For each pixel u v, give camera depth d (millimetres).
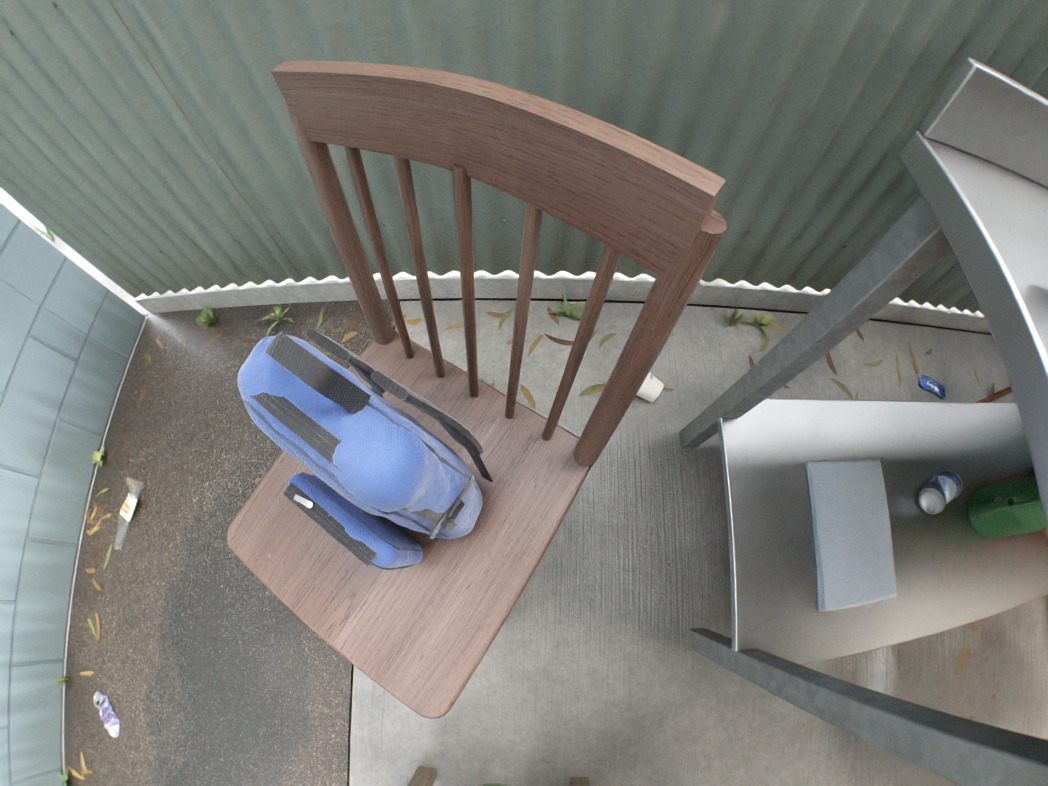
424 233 958
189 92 552
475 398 602
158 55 481
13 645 654
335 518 394
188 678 823
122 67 477
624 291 1139
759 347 1107
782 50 475
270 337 306
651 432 1032
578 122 207
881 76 465
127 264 1011
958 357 1057
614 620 868
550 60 556
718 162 721
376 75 244
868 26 399
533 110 213
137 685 805
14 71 398
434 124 266
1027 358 171
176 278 1098
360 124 295
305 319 1221
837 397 1035
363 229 944
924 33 365
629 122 656
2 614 646
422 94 244
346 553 526
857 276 386
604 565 918
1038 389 162
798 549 672
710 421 831
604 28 496
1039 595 542
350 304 1231
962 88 186
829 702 358
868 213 745
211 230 912
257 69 539
